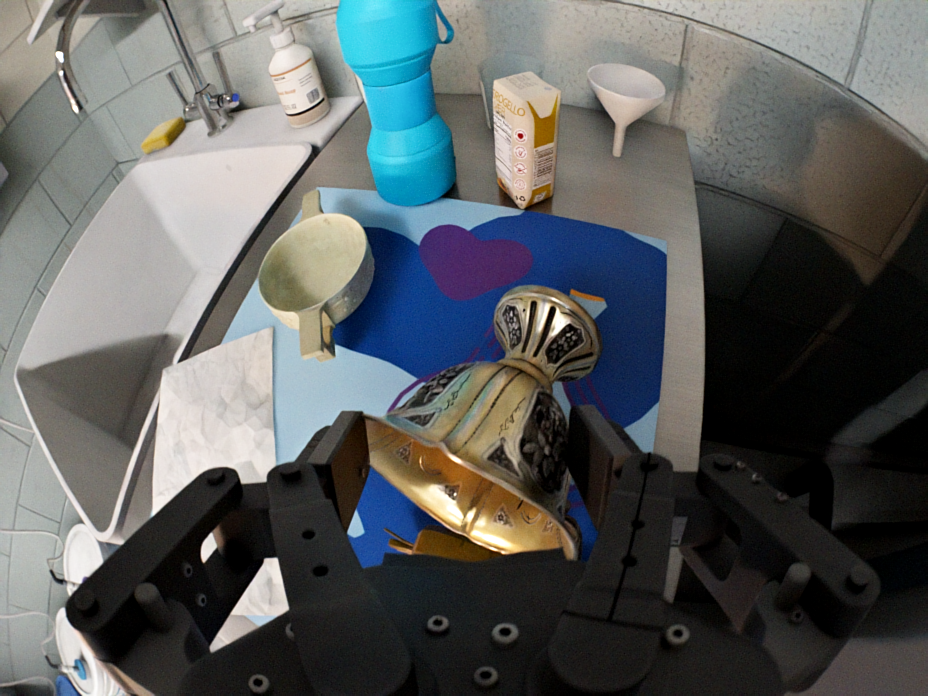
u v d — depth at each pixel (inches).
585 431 4.32
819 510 24.36
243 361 10.96
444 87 17.58
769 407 30.75
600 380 9.62
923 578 10.35
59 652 16.57
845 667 2.30
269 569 7.88
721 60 11.46
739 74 11.53
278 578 7.76
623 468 3.26
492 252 11.96
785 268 18.38
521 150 10.88
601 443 3.84
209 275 30.93
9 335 19.31
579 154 14.21
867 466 29.65
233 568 2.80
